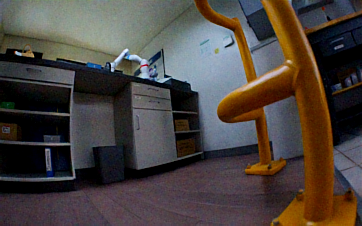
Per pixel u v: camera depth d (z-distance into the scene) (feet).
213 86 6.798
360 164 0.848
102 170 3.670
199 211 1.712
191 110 7.155
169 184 3.308
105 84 4.605
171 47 9.030
